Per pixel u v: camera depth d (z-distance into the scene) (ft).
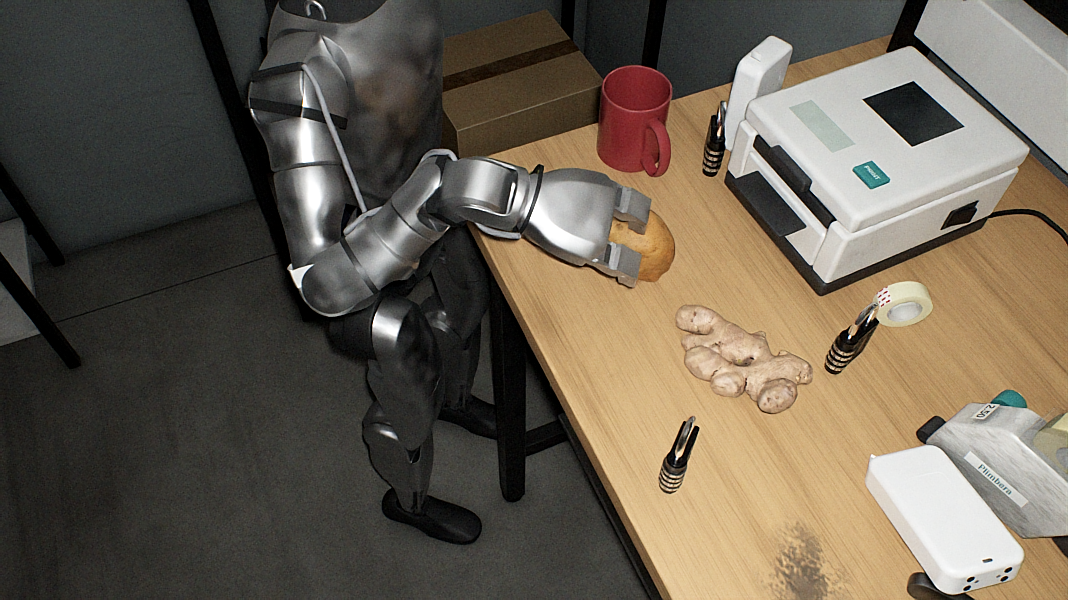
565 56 6.554
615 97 3.467
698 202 3.380
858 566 2.537
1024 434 2.414
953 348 2.990
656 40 5.900
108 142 6.371
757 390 2.783
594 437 2.776
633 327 3.029
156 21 5.833
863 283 3.153
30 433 6.034
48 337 6.020
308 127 2.703
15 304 6.038
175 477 5.851
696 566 2.533
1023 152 2.944
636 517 2.619
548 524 5.681
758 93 3.264
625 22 6.697
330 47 2.821
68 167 6.391
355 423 6.104
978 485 2.619
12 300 6.058
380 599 5.385
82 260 6.942
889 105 3.059
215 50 4.614
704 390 2.882
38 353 6.421
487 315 6.662
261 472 5.878
